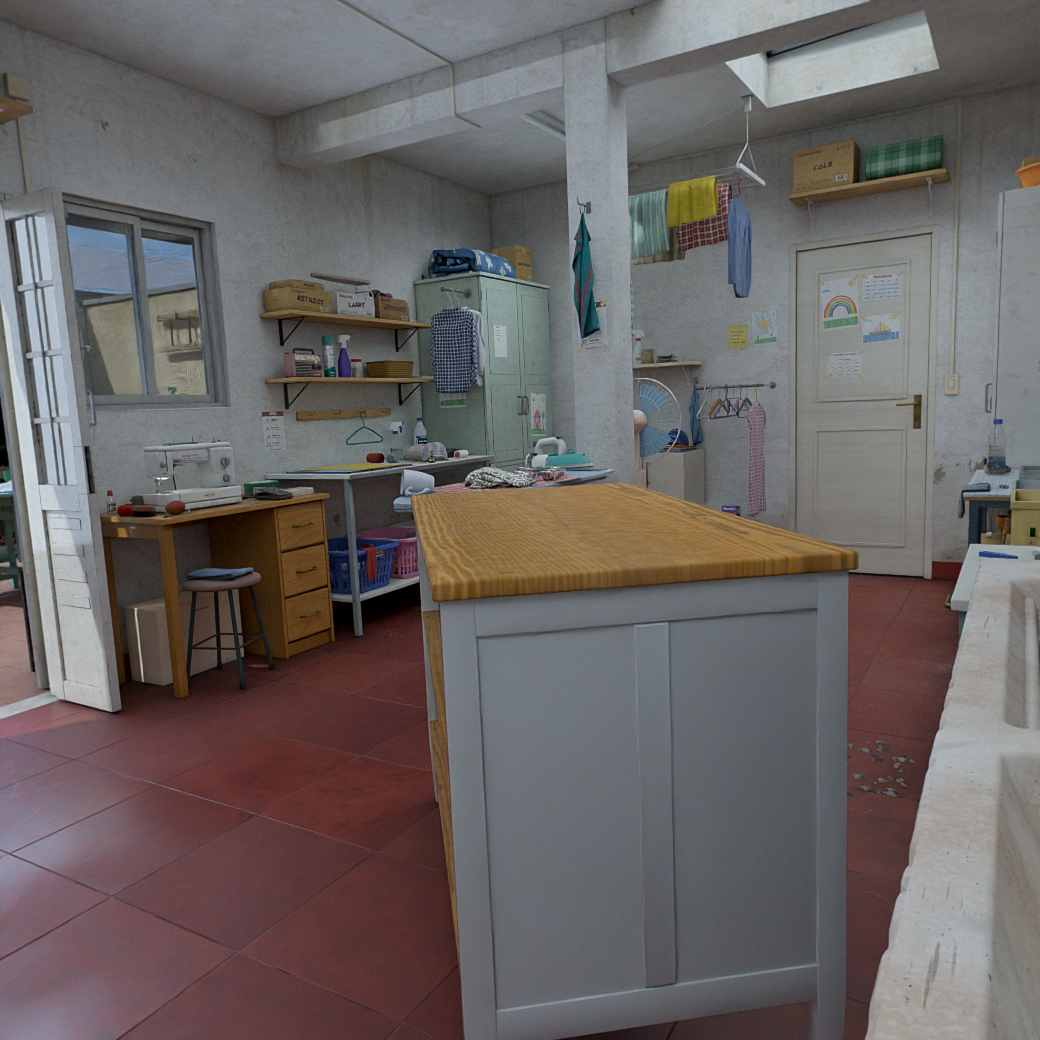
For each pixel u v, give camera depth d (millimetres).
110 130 3642
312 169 4664
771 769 1273
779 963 1318
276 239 4456
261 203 4362
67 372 3139
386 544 4480
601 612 1196
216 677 3725
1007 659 808
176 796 2562
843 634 1255
